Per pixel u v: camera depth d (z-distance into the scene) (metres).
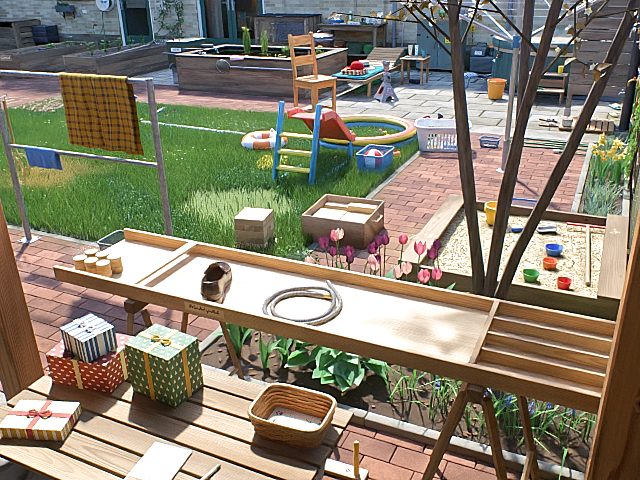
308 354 3.079
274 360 3.031
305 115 5.571
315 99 7.829
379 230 4.521
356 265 4.023
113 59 10.875
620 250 3.583
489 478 2.337
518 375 1.658
